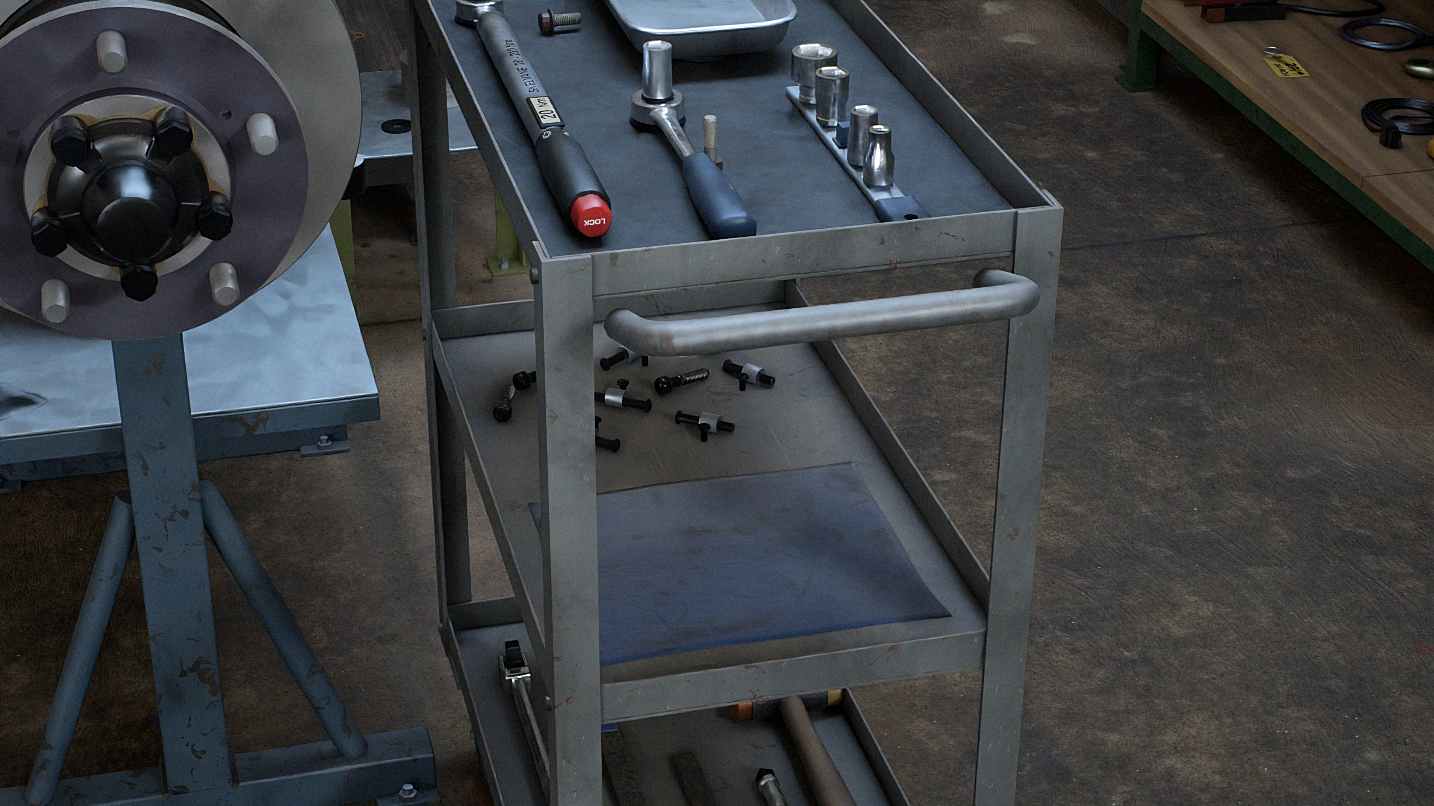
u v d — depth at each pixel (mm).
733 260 1549
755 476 1992
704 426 2035
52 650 2581
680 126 1738
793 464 2012
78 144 1331
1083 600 2682
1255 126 3909
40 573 2714
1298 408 3076
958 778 2399
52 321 1393
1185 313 3311
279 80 1395
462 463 2277
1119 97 4016
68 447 2159
